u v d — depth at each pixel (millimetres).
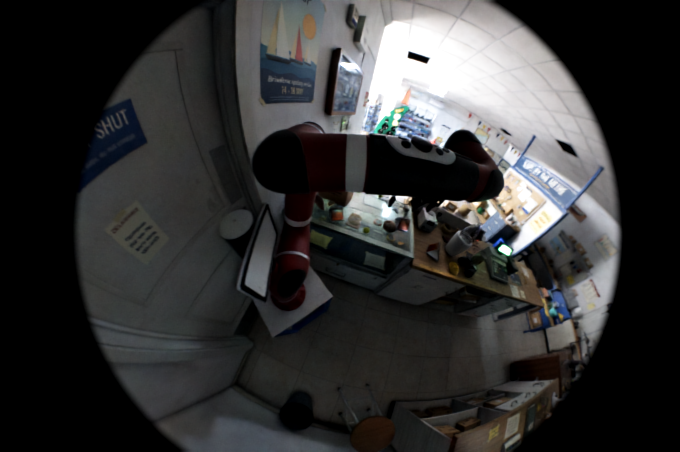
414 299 1288
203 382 320
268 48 229
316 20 240
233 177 549
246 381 694
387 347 1179
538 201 1466
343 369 988
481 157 177
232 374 625
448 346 1184
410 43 1079
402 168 150
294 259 445
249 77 264
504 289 808
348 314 1375
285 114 571
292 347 1047
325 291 748
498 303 910
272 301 639
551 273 1385
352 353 1108
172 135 189
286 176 158
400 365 1050
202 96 208
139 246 170
